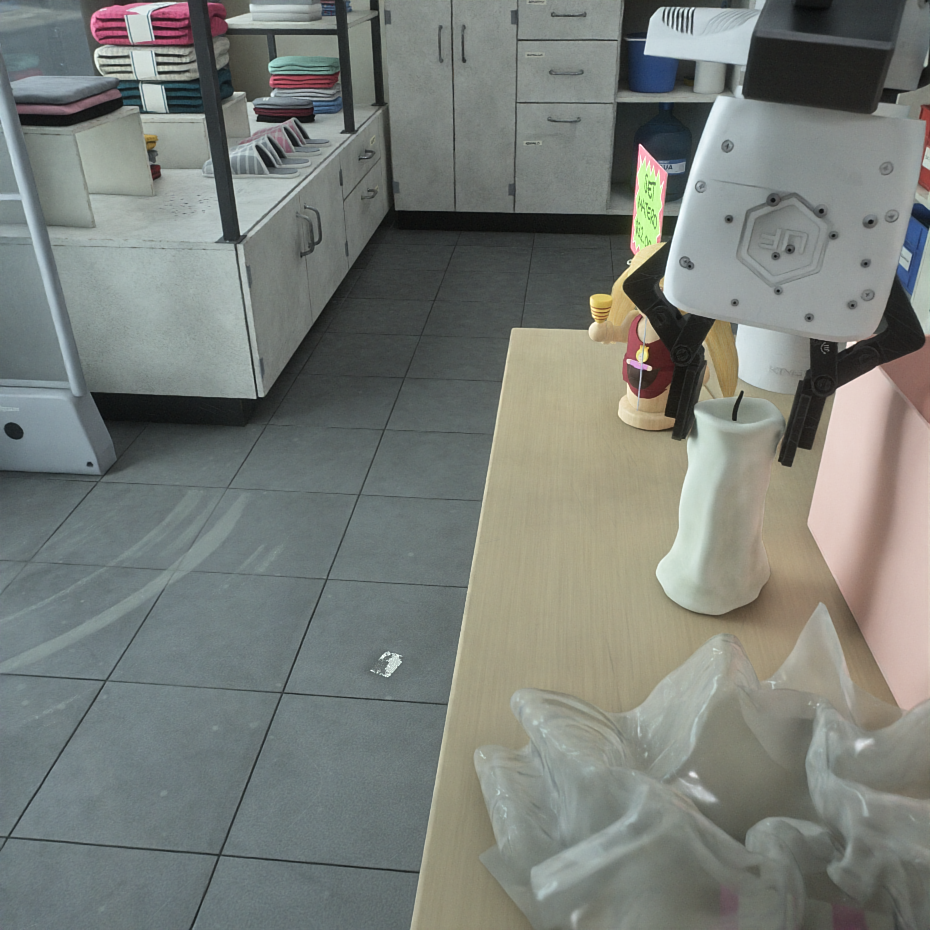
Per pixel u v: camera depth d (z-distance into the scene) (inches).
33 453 81.05
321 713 56.82
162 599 66.57
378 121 133.59
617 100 132.39
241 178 99.87
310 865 47.69
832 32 10.91
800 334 16.77
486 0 126.41
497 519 22.94
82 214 83.31
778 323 16.74
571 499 23.71
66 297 84.22
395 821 49.96
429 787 51.89
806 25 11.07
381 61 136.61
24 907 45.89
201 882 46.94
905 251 110.89
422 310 115.89
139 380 87.94
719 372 25.39
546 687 17.89
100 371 87.88
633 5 140.27
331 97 132.23
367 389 96.34
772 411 18.40
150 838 49.21
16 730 55.90
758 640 19.01
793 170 15.75
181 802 51.19
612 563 21.33
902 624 17.23
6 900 46.23
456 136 136.06
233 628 63.76
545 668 18.35
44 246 72.03
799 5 11.34
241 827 49.74
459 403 93.34
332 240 110.33
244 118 117.67
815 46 10.95
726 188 16.29
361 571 69.23
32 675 60.05
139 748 54.57
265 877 47.13
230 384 87.10
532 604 20.07
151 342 85.68
